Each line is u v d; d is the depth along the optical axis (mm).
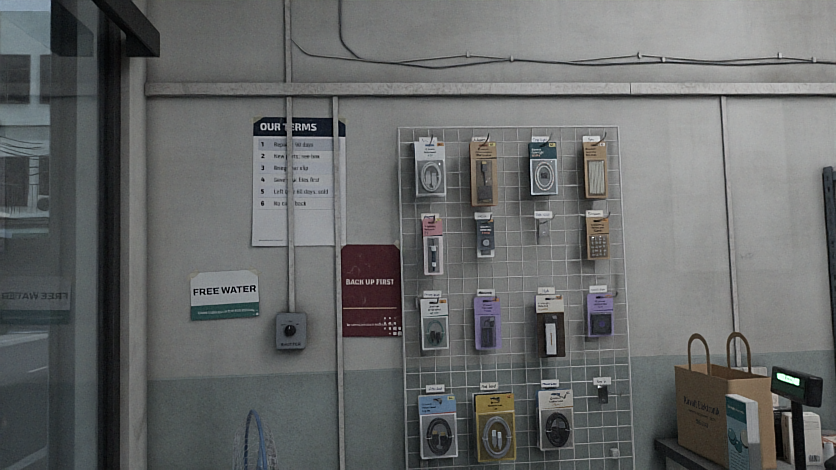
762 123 2109
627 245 2040
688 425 1869
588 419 1992
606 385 1969
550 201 2026
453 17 2036
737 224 2078
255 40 1974
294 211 1947
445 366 1961
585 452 1984
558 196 2030
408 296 1965
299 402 1915
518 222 2012
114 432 1692
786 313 2074
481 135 2020
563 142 2043
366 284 1954
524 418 1974
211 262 1918
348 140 1980
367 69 2000
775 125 2113
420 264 1942
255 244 1924
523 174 2024
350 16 2006
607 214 2006
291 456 1903
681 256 2054
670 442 1952
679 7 2109
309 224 1949
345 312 1942
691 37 2106
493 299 1940
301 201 1952
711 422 1753
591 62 2069
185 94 1924
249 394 1903
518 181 2021
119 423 1726
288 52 1971
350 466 1916
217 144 1942
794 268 2087
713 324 2049
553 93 2027
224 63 1960
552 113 2046
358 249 1959
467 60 2031
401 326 1950
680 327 2038
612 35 2081
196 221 1922
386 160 1987
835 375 2076
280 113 1966
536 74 2049
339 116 1980
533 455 1969
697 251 2060
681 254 2054
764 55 2126
